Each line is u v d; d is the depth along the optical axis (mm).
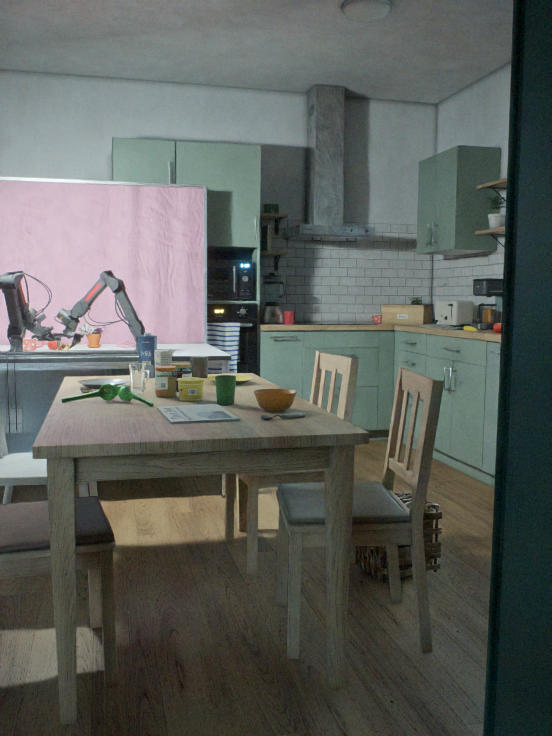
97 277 4535
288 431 1862
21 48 4549
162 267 4624
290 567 2095
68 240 4470
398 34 4273
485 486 4121
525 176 98
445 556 2992
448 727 1790
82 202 4458
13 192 4368
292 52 4606
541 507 98
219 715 1837
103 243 4525
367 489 2379
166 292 4654
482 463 4082
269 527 3358
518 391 101
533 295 98
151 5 3870
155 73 5057
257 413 2148
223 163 4840
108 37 4354
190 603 2514
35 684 1975
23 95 5036
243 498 3268
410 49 4529
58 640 1752
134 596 2569
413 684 1992
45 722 1798
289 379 5120
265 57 4706
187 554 2996
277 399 2145
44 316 3772
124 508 3642
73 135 5148
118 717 1823
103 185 4484
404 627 2341
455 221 4869
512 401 102
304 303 5708
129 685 1976
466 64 4807
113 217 4523
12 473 2554
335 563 1910
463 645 2220
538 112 96
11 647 2183
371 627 2340
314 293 5718
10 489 2854
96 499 2259
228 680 2007
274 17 4029
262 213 5346
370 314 5855
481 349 4070
